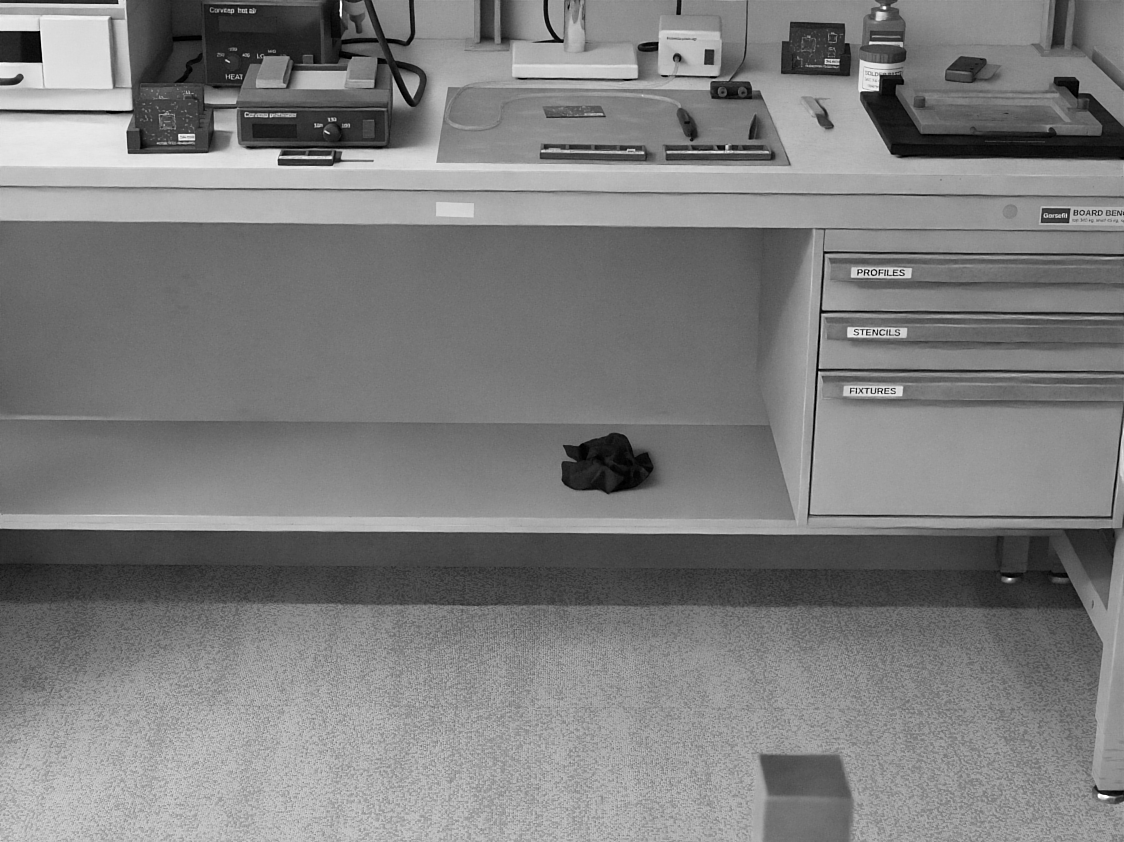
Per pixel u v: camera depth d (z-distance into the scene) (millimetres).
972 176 2729
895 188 2733
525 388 3639
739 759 3174
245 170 2714
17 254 3543
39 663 3415
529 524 3251
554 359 3621
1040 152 2791
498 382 3635
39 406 3640
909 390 2821
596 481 3318
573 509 3278
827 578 3731
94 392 3632
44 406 3640
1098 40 3437
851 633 3545
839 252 2786
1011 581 3718
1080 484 2899
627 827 3003
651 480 3382
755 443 3526
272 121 2775
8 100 2927
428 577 3714
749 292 3583
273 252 3547
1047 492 2903
